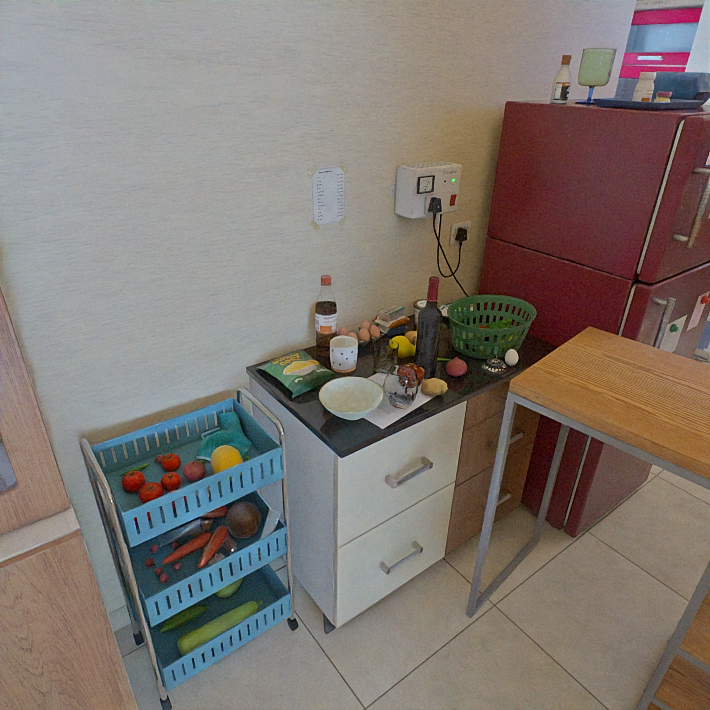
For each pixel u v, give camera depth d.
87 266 1.302
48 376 1.350
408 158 1.776
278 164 1.501
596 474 2.012
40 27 1.069
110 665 1.194
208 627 1.649
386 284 1.948
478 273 2.253
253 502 1.759
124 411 1.516
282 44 1.374
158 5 1.176
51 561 0.999
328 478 1.466
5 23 1.035
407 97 1.676
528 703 1.638
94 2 1.106
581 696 1.660
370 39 1.519
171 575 1.544
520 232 1.957
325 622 1.796
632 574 2.067
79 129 1.179
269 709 1.608
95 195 1.251
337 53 1.475
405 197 1.761
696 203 1.587
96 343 1.391
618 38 2.194
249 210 1.503
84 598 1.078
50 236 1.228
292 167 1.531
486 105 1.895
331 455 1.412
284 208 1.568
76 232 1.257
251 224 1.524
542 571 2.071
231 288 1.567
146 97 1.234
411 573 1.892
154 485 1.375
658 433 1.226
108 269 1.335
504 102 1.943
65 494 1.049
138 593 1.350
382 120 1.653
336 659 1.748
